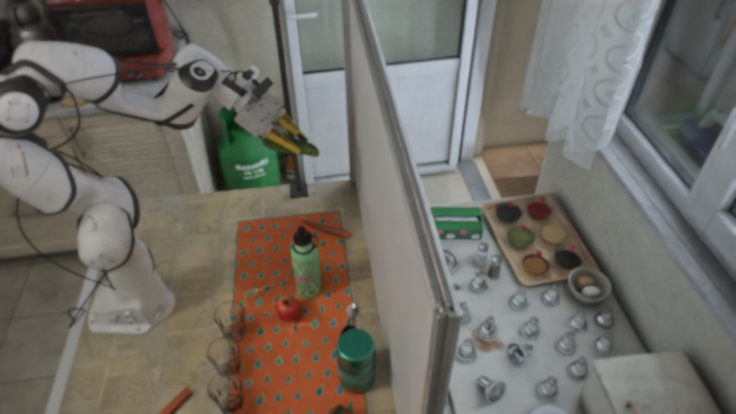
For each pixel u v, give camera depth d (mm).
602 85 1288
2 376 2304
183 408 1299
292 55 2531
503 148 3381
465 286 1684
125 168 2397
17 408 2202
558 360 1500
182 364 1382
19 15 2212
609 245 1673
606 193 1657
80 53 1119
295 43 2493
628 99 1610
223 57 2723
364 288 1549
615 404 1235
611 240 1658
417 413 936
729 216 1245
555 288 1599
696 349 1329
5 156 1067
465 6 2546
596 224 1736
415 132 3000
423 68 2726
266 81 1365
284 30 2505
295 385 1337
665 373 1288
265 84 1359
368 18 1069
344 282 1564
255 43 2698
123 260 1227
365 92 1261
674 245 1327
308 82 2660
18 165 1082
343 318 1476
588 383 1352
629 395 1250
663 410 1224
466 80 2803
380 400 1308
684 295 1351
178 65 1328
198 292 1544
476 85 2919
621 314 1605
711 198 1265
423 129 2996
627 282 1597
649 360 1313
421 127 2984
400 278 980
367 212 1531
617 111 1363
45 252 2659
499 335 1558
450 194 3085
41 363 2346
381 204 1164
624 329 1568
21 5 2211
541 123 3322
